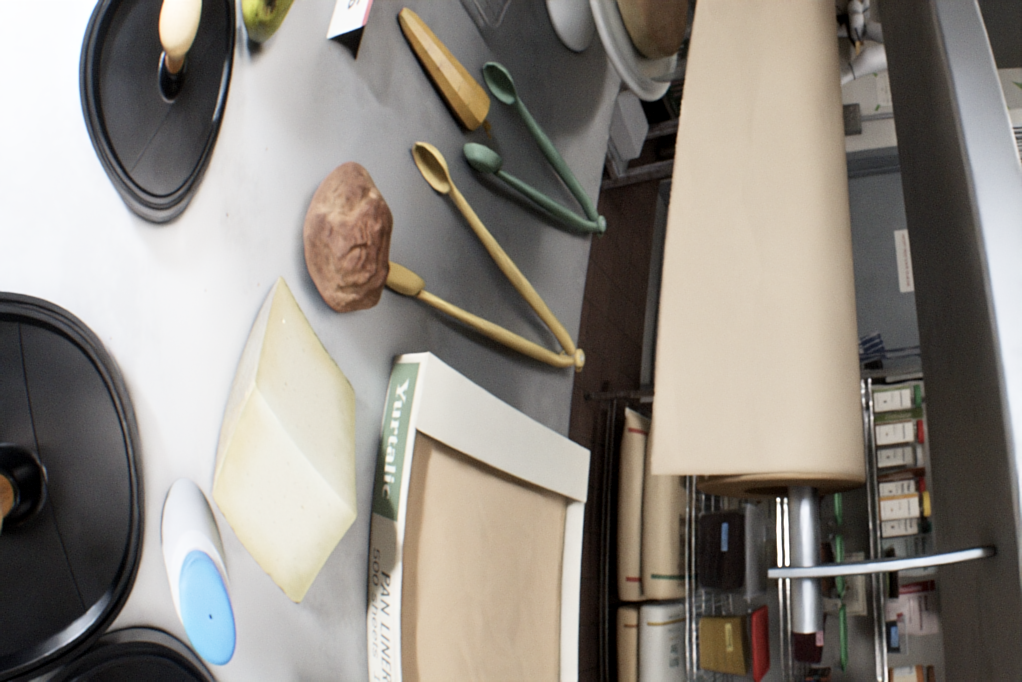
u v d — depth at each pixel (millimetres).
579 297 553
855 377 229
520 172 444
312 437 133
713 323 210
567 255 531
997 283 192
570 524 433
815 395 204
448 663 233
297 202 167
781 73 262
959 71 233
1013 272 193
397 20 258
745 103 253
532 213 464
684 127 250
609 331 2112
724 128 248
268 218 138
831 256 235
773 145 243
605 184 2060
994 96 225
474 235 370
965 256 229
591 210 558
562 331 476
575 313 541
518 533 352
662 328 210
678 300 215
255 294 124
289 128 154
